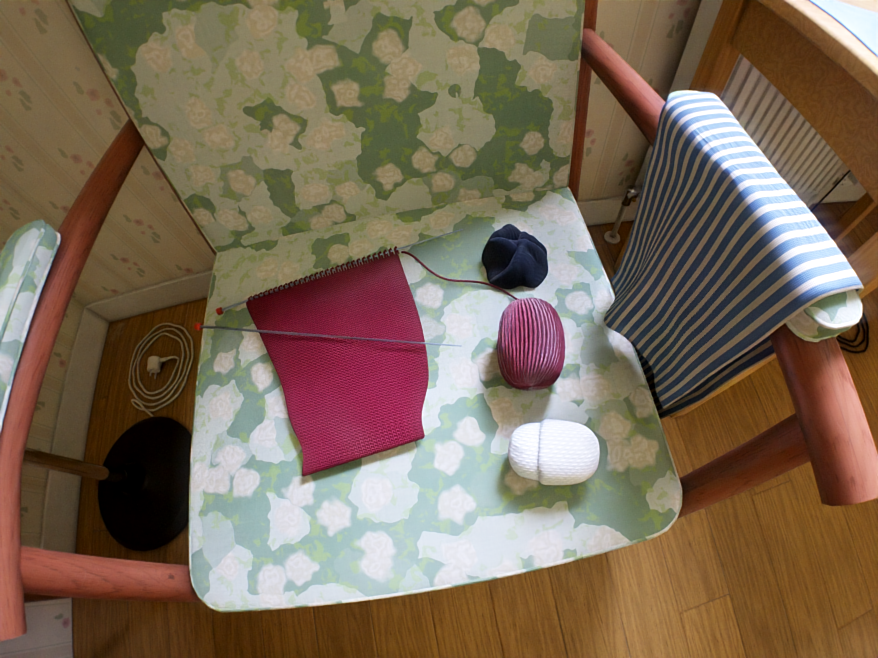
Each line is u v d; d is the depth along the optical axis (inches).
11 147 18.56
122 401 34.47
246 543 14.43
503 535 14.87
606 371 17.81
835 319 7.81
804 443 8.98
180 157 16.16
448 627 27.05
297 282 19.40
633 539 14.86
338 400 16.54
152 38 11.77
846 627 25.30
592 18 16.89
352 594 13.90
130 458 30.06
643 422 16.83
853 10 12.58
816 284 7.84
